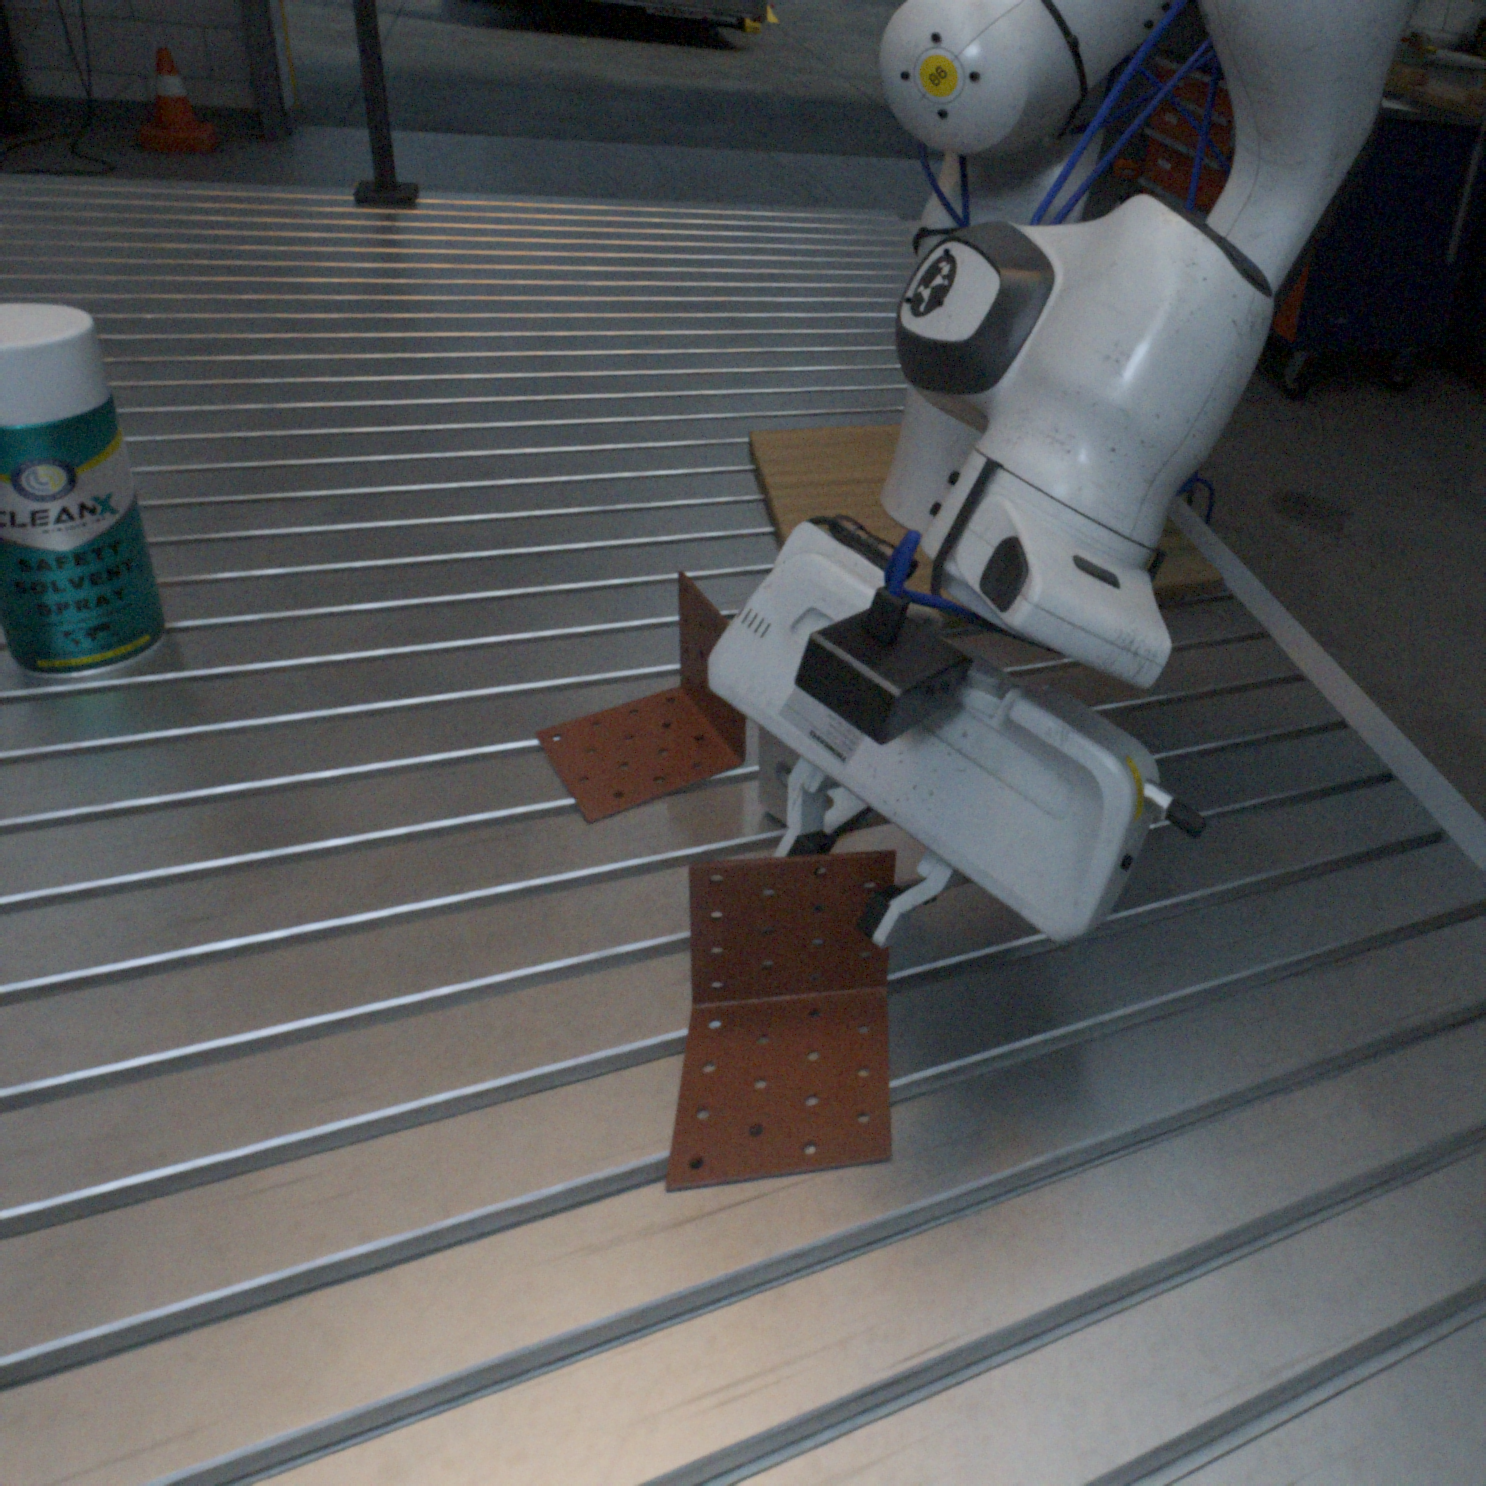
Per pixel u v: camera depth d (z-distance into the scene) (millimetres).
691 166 5243
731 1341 381
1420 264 3692
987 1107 469
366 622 681
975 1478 358
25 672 599
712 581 775
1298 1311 417
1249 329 469
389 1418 356
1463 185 3591
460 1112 445
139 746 577
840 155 5925
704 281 1309
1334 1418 388
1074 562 432
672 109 6289
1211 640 809
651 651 699
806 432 966
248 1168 413
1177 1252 429
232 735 585
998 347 479
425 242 1280
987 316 480
